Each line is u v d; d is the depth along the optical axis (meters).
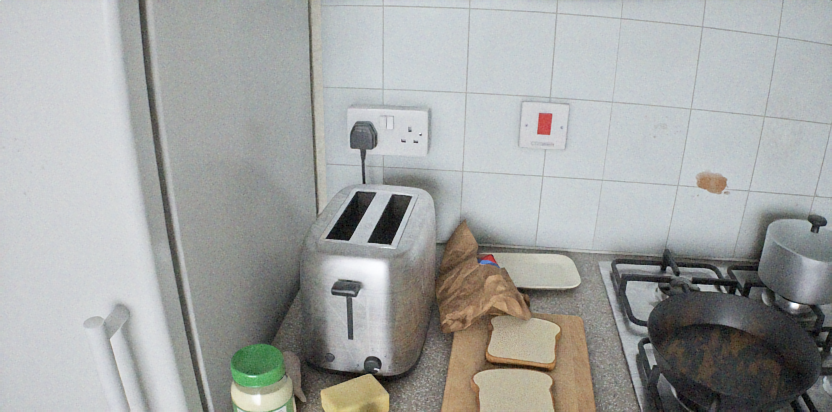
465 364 0.837
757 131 1.033
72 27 0.472
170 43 0.568
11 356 0.654
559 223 1.163
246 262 0.826
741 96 1.011
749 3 0.942
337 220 0.854
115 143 0.513
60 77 0.493
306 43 1.036
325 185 1.202
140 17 0.527
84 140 0.516
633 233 1.151
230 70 0.724
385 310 0.775
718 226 1.120
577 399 0.766
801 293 0.895
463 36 1.041
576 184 1.126
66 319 0.611
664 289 0.990
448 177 1.154
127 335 0.606
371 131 1.073
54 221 0.559
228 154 0.740
